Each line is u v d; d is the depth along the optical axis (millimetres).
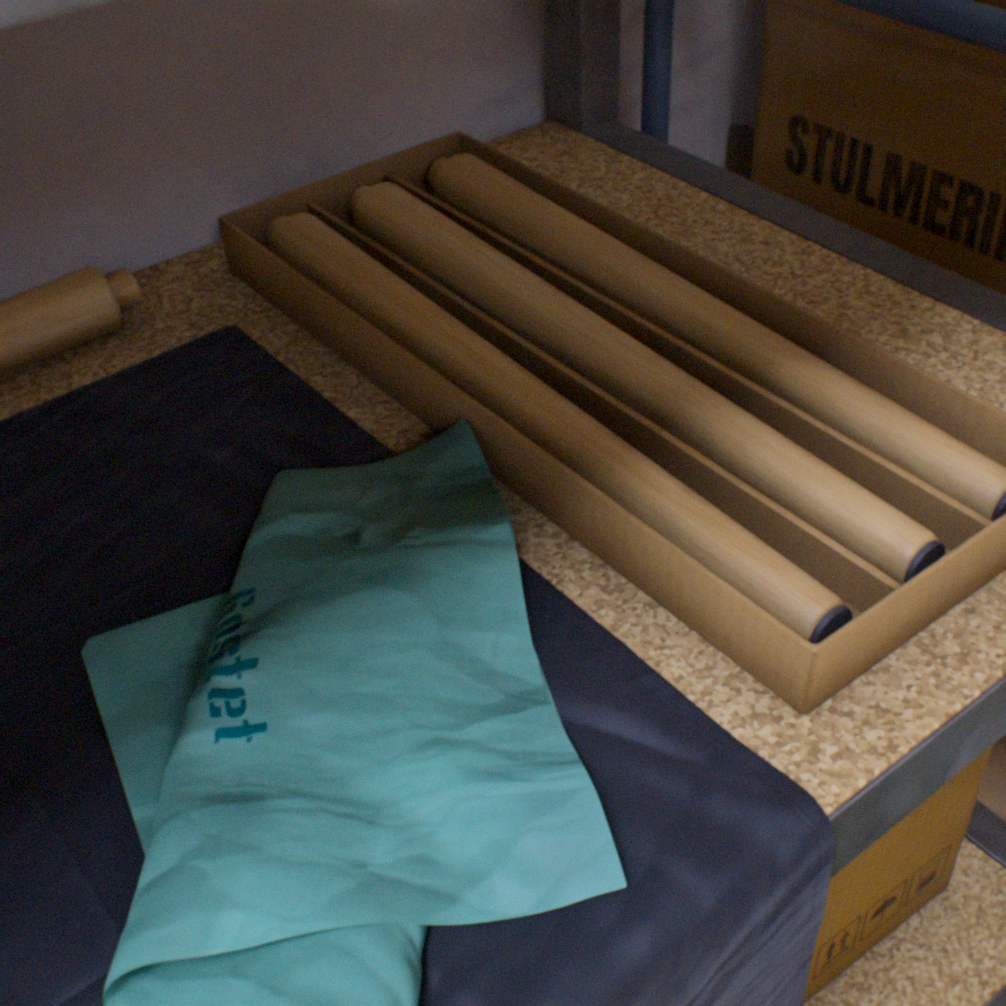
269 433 614
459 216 723
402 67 816
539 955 395
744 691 479
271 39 749
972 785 751
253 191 792
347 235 719
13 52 662
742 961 433
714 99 1014
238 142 769
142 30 698
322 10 760
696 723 467
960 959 793
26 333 650
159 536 559
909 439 550
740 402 595
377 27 790
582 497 527
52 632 514
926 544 499
